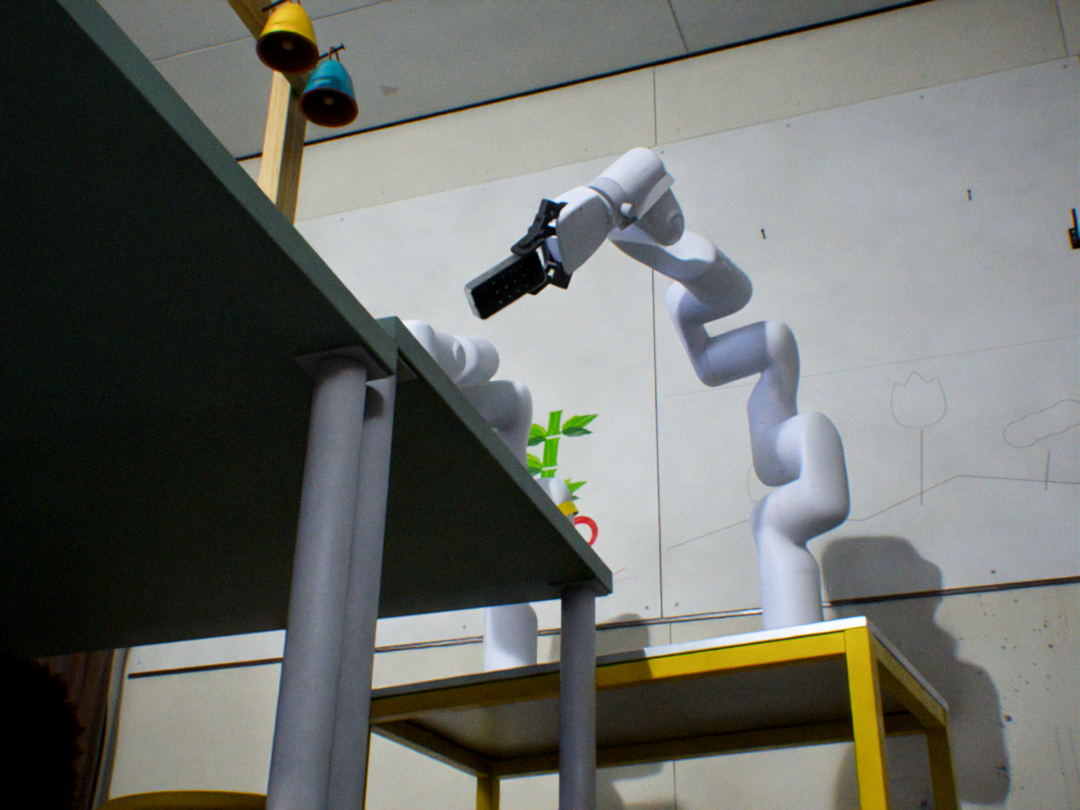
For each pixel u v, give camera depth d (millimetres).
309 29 1347
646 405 3030
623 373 3090
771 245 3112
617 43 3424
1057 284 2826
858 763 1794
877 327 2923
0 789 1941
